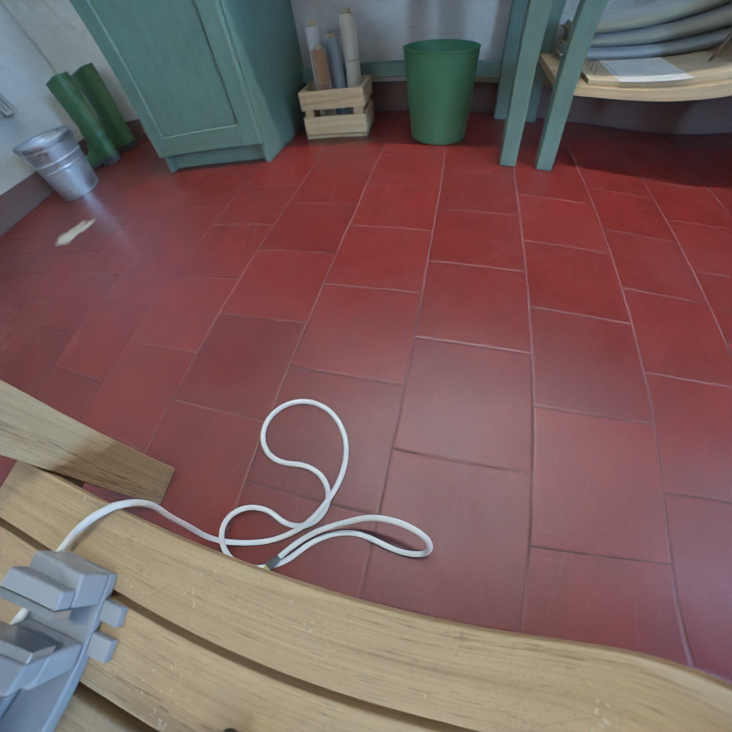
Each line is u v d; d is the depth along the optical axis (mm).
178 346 602
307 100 930
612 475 390
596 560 342
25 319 745
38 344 678
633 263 583
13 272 910
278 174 924
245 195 880
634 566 329
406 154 901
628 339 494
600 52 694
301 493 434
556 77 616
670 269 566
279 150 1018
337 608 197
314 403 497
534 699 154
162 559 222
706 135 865
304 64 1036
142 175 1128
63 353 645
